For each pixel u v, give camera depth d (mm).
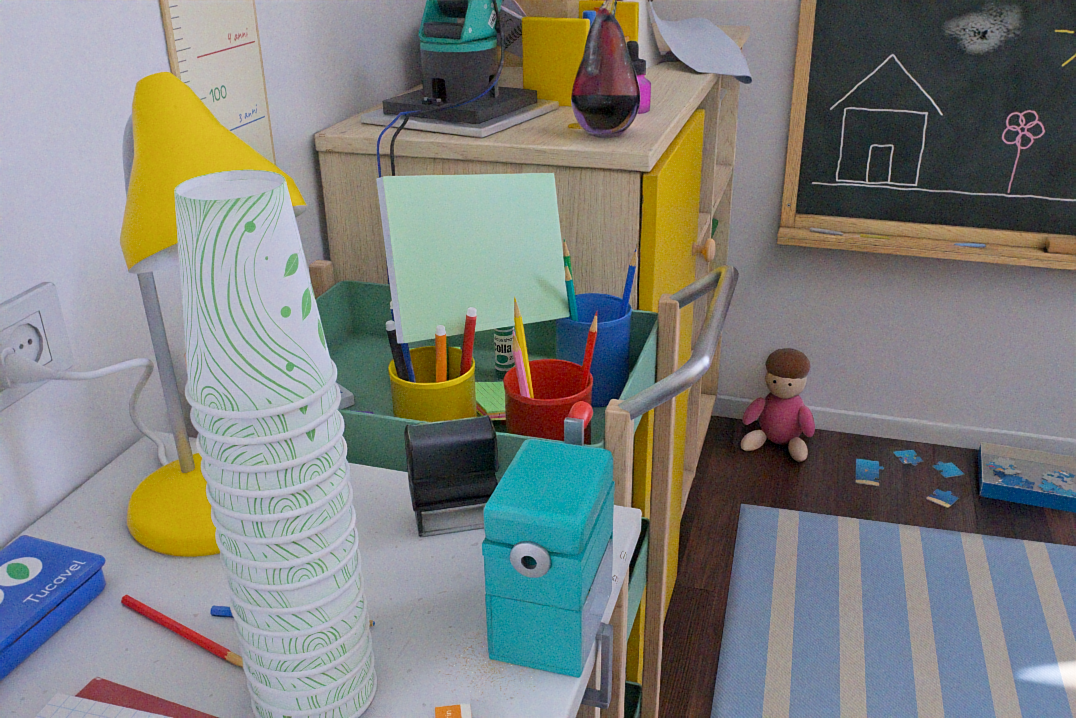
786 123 2036
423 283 877
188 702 612
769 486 2099
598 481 614
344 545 553
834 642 1661
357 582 579
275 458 499
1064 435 2150
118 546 760
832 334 2208
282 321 477
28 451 793
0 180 733
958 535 1924
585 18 1327
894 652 1635
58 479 830
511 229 950
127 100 857
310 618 549
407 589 710
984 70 1869
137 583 719
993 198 1967
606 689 677
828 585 1796
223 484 509
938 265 2070
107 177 845
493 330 1152
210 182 490
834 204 2068
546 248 982
